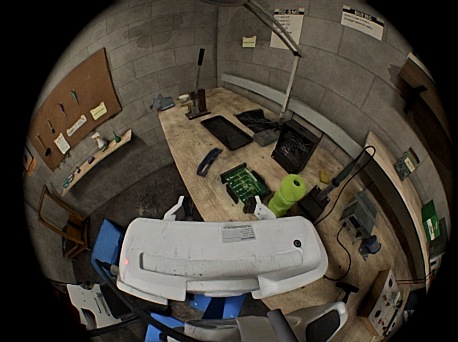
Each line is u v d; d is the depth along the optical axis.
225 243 0.097
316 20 0.167
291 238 0.104
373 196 0.423
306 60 0.398
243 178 0.416
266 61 0.585
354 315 0.133
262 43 0.497
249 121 0.685
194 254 0.085
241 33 0.525
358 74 0.238
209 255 0.086
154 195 1.336
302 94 0.556
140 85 0.696
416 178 0.153
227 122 0.657
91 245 0.740
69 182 0.468
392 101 0.164
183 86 0.993
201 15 0.410
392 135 0.235
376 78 0.173
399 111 0.153
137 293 0.051
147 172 1.455
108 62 0.289
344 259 0.290
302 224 0.118
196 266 0.079
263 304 0.780
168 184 1.442
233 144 0.562
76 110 0.295
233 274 0.078
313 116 0.548
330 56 0.286
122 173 1.164
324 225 0.369
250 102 0.889
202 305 0.733
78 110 0.316
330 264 0.288
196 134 0.600
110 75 0.400
